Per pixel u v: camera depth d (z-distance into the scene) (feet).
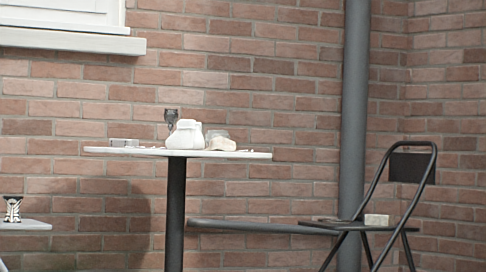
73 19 17.385
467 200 18.658
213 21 18.209
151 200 17.821
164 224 17.925
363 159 19.082
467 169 18.688
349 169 19.025
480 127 18.470
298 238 19.016
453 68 18.975
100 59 17.380
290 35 18.845
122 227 17.611
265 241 18.739
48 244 17.093
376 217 16.870
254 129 18.591
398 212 19.905
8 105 16.762
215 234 18.335
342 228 16.322
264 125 18.676
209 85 18.204
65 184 17.181
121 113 17.551
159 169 17.858
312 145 19.097
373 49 19.588
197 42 18.089
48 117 17.044
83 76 17.266
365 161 19.567
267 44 18.652
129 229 17.668
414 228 16.683
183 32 17.989
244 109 18.508
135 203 17.698
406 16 19.873
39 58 16.957
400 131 19.872
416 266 19.585
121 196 17.598
